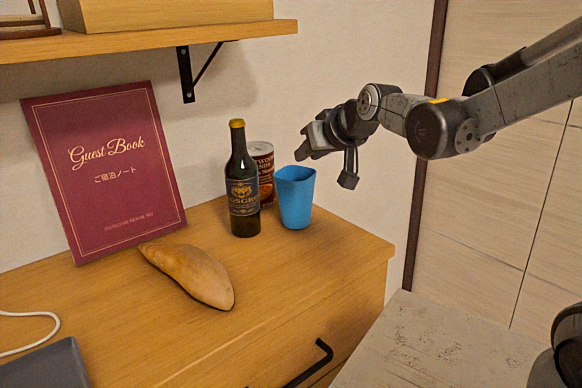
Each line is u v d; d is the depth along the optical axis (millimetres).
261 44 793
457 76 1118
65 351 470
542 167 1014
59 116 591
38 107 574
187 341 483
